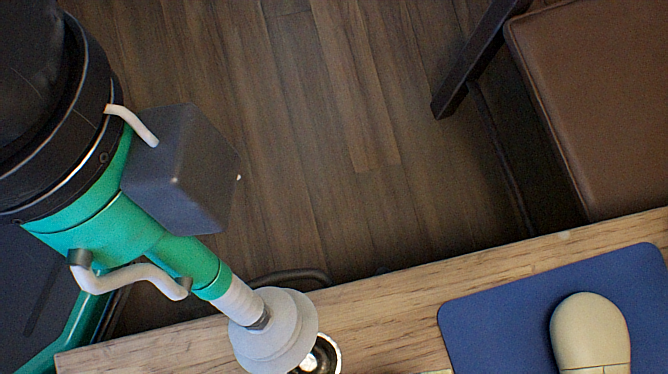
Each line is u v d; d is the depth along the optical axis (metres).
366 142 1.545
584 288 0.751
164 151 0.283
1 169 0.251
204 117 0.296
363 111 1.556
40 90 0.246
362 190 1.526
